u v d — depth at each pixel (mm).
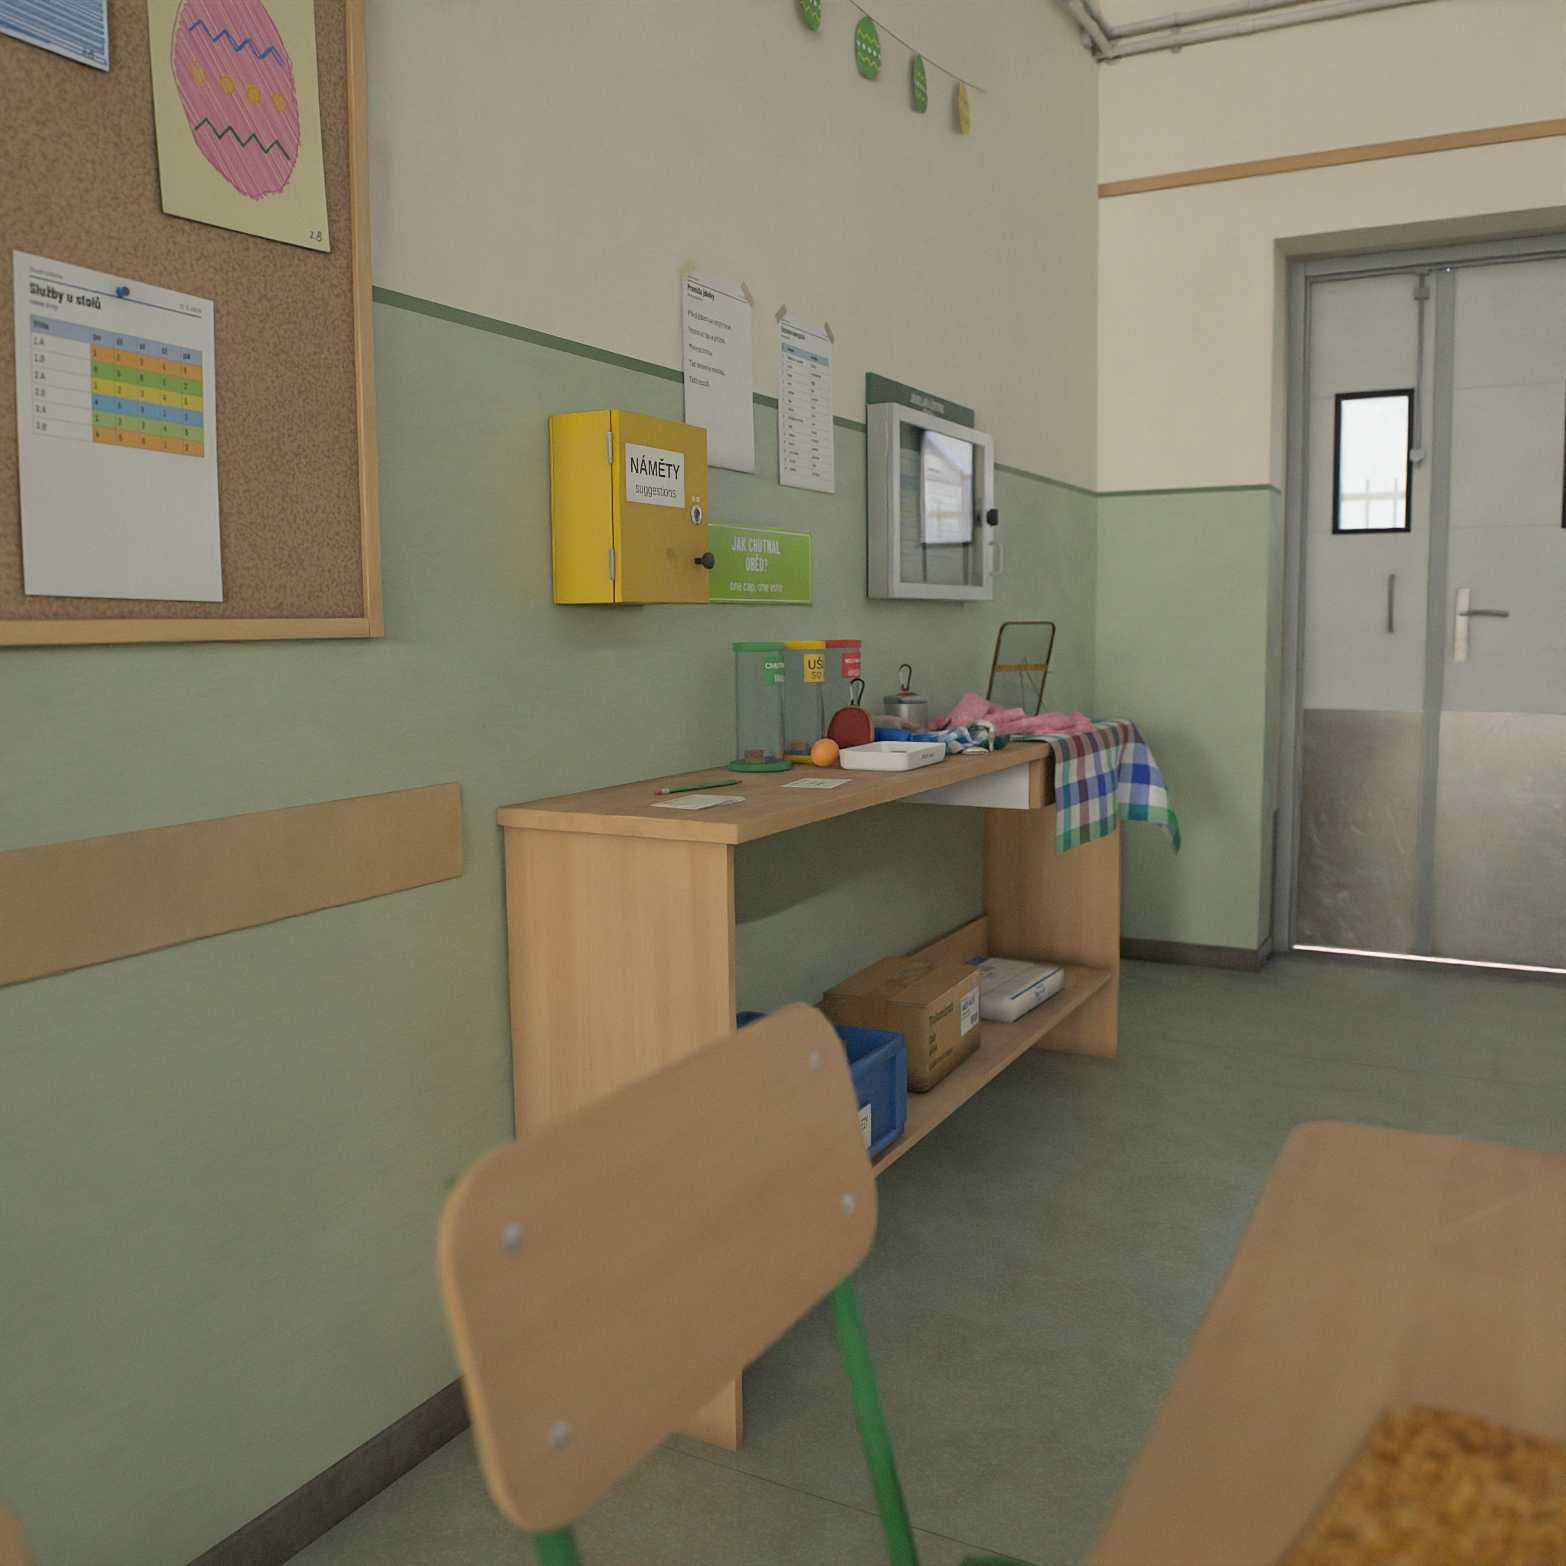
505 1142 1811
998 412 3328
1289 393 4088
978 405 3208
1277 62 3729
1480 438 3901
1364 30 3615
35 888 1207
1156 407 3988
